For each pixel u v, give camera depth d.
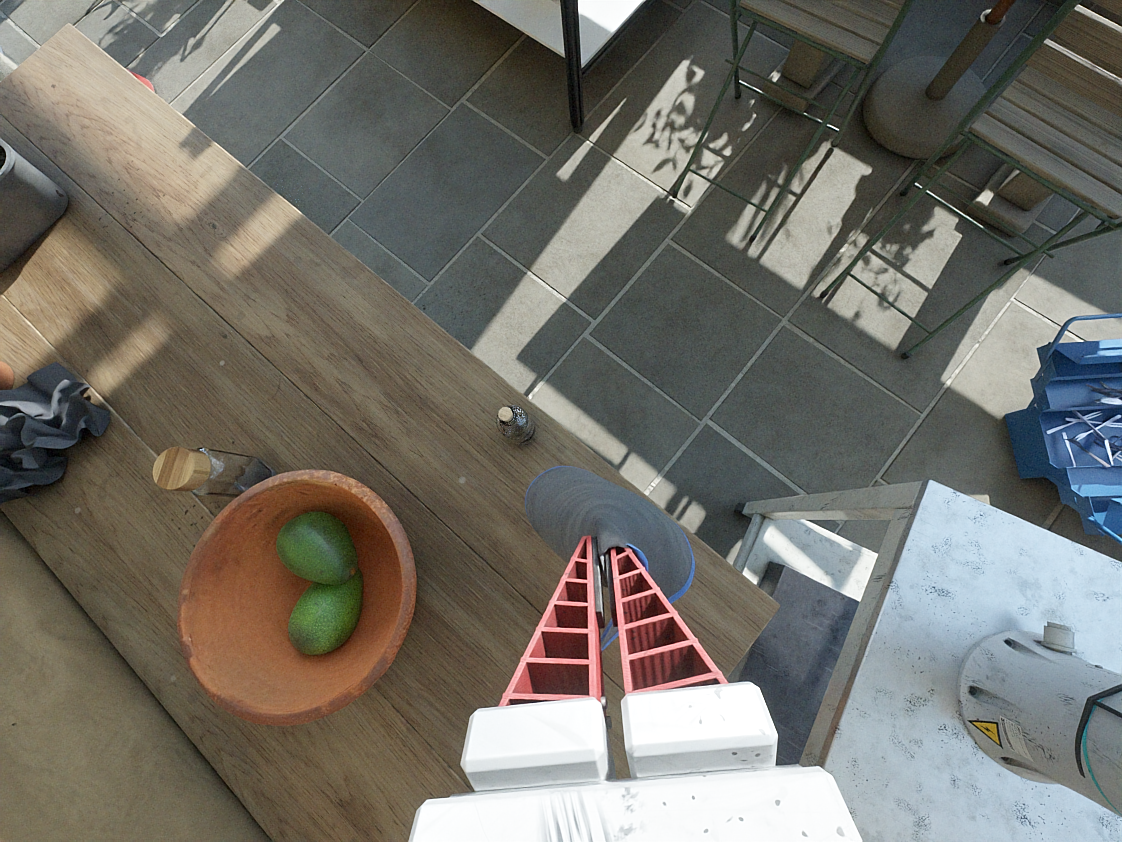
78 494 0.607
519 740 0.087
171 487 0.474
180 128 0.717
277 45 1.854
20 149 0.733
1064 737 0.415
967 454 1.339
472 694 0.521
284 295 0.644
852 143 1.570
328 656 0.498
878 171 1.541
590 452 0.566
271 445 0.600
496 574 0.545
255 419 0.609
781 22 1.127
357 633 0.524
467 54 1.774
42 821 0.405
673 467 1.398
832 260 1.494
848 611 0.989
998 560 0.541
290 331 0.632
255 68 1.839
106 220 0.693
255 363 0.626
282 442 0.600
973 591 0.537
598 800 0.074
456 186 1.659
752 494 1.364
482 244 1.602
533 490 0.385
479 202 1.638
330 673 0.473
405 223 1.644
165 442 0.613
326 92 1.793
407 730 0.519
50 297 0.673
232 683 0.442
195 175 0.697
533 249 1.583
